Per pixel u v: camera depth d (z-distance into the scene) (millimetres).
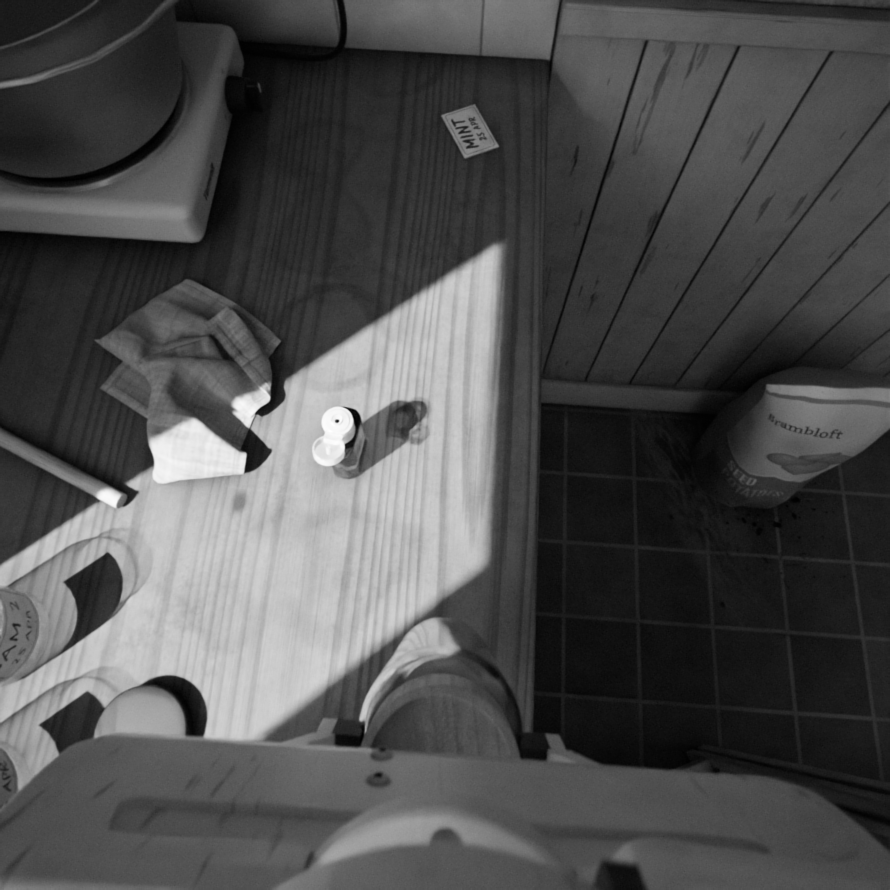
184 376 576
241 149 691
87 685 513
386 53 738
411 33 717
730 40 684
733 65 726
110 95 520
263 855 135
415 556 549
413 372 605
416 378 603
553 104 791
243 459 555
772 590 1427
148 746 181
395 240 654
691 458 1522
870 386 1088
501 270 643
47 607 533
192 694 511
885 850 144
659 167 871
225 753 180
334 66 731
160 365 570
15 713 506
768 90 752
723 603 1415
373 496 566
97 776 163
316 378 603
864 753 1320
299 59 724
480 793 168
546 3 676
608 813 163
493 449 581
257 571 543
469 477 572
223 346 601
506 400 597
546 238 1022
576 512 1482
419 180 679
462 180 679
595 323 1242
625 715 1341
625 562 1445
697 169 870
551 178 903
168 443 544
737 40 683
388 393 598
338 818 156
